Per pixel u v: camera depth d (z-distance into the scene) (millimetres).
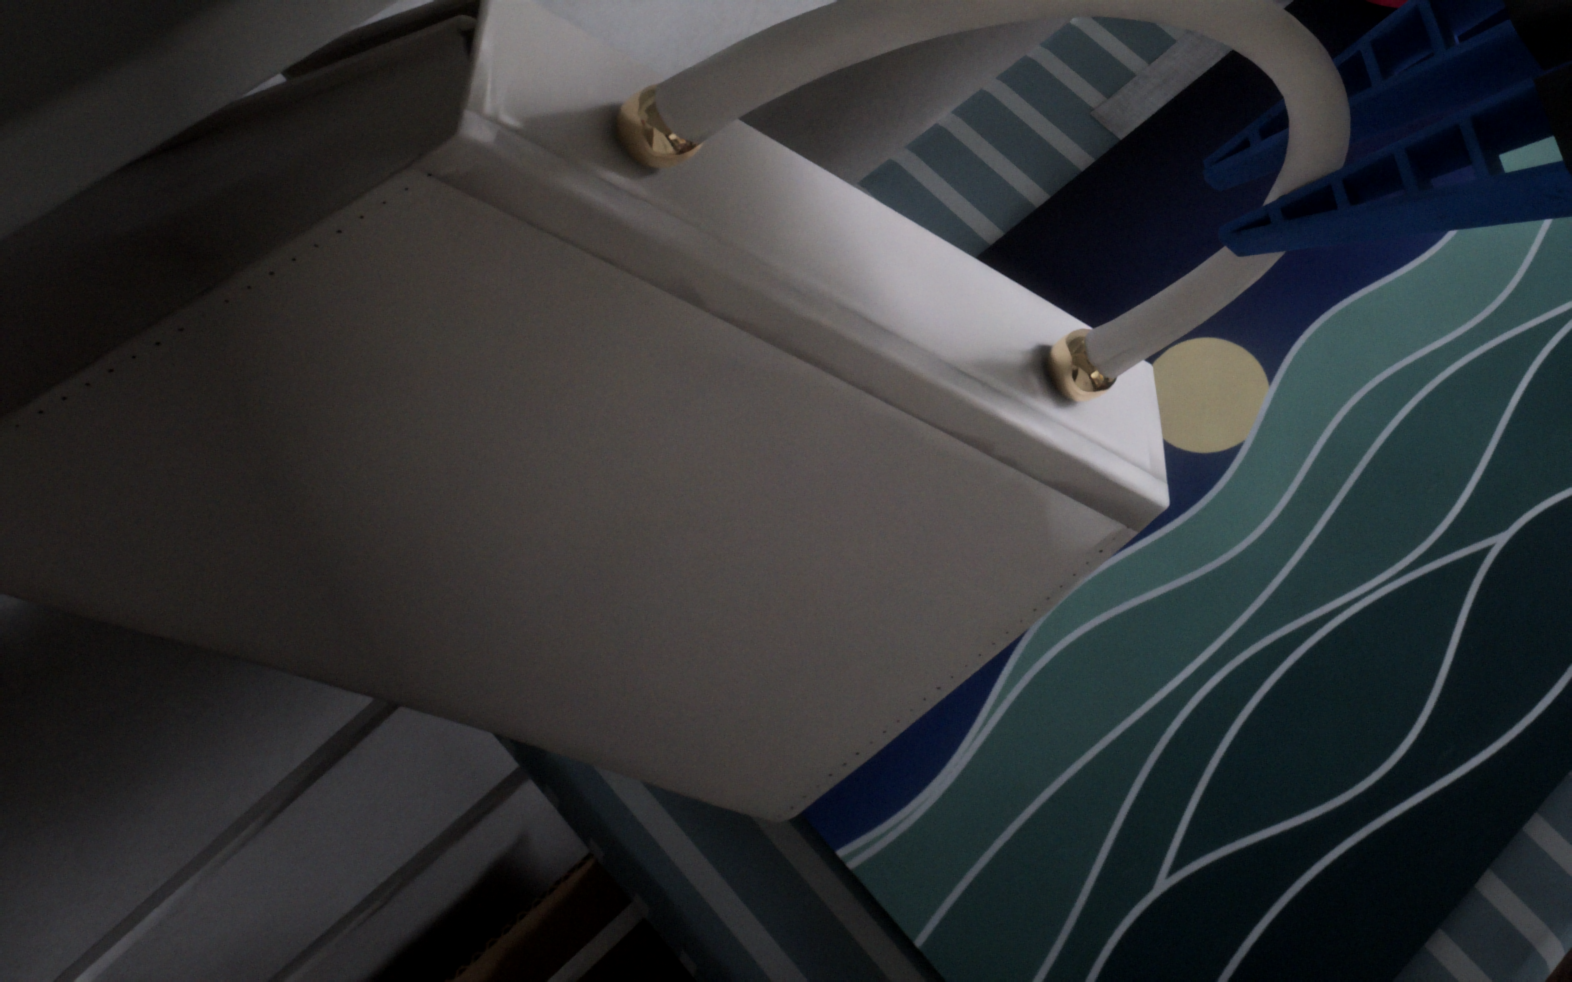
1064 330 456
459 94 367
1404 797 649
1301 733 659
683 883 636
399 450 389
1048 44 813
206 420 373
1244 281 423
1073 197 768
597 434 398
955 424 420
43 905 829
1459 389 727
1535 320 743
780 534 430
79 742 782
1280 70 378
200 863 652
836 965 624
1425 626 679
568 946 1118
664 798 649
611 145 371
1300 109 387
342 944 1022
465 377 380
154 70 325
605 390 391
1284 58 375
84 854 827
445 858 1045
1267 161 413
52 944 849
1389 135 786
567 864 1154
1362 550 693
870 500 430
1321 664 671
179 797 848
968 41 931
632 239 368
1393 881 635
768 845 642
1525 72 408
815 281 396
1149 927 627
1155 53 811
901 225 428
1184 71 805
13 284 383
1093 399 452
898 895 631
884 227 423
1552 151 784
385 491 395
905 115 930
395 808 978
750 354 394
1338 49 809
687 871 638
